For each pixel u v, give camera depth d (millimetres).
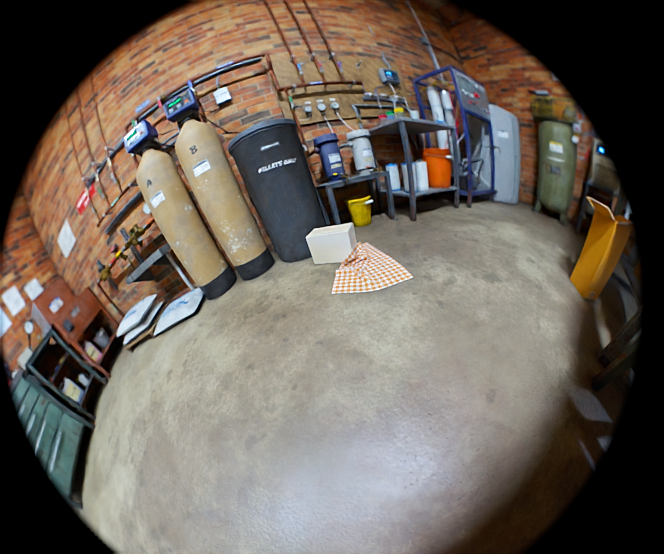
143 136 355
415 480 203
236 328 790
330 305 716
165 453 323
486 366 318
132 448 304
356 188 1382
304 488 251
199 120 560
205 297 1236
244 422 420
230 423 423
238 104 670
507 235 683
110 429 362
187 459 317
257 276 1163
